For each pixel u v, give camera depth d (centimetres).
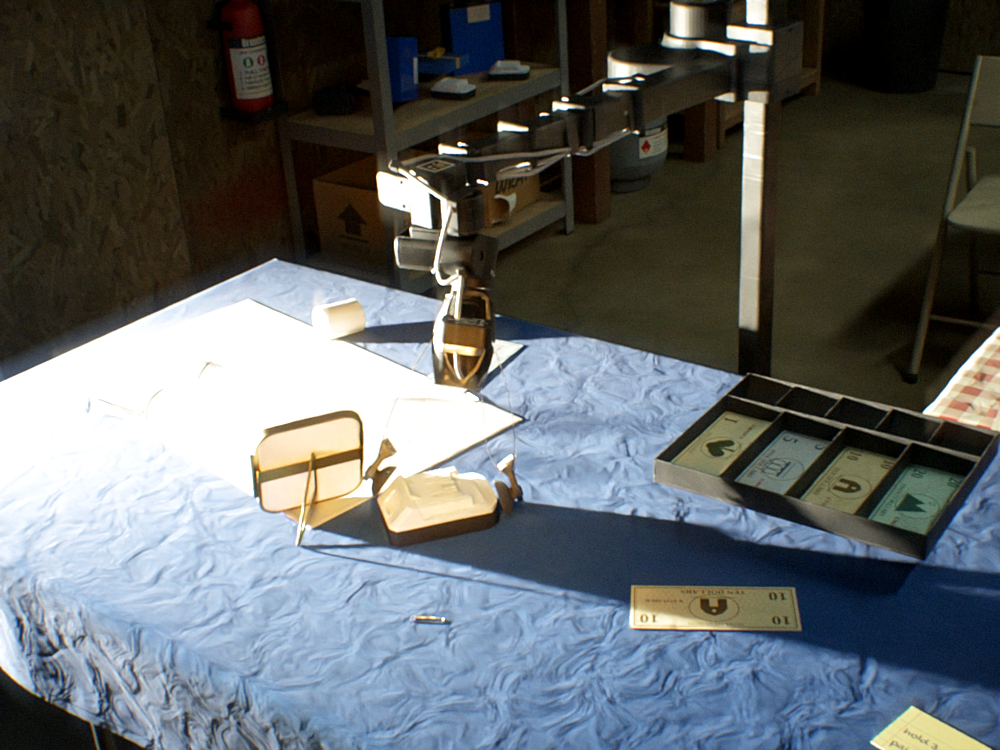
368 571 131.7
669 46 176.1
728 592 125.2
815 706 110.4
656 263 396.5
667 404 160.3
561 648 119.2
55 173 310.9
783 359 333.3
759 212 181.3
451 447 153.3
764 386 152.3
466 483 140.2
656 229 422.8
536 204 415.3
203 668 120.9
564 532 136.2
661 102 162.7
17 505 147.0
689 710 110.8
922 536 121.7
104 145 320.4
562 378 168.2
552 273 393.7
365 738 110.2
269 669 118.7
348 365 174.8
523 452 151.6
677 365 169.8
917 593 123.7
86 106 313.7
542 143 149.3
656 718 110.2
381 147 342.6
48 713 225.5
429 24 408.4
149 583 131.9
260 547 136.7
